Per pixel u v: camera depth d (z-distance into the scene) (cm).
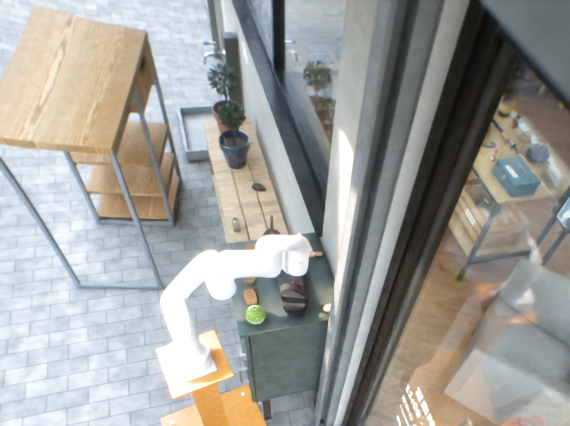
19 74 214.8
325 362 182.5
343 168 143.6
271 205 258.3
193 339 144.7
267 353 177.9
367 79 89.5
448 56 84.2
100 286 273.5
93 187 284.4
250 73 286.8
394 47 85.7
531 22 25.9
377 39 81.8
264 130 276.3
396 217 116.9
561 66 24.3
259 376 192.2
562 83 24.4
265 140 279.8
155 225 306.4
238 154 260.3
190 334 141.2
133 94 226.0
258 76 261.0
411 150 100.1
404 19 81.8
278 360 185.2
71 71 222.3
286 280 169.5
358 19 111.2
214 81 259.6
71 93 213.4
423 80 87.1
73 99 211.3
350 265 137.4
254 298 167.8
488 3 29.0
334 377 196.0
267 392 207.7
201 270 135.9
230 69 257.4
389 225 118.7
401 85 87.5
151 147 257.1
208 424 198.0
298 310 162.8
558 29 24.3
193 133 360.6
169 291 142.0
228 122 244.4
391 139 97.3
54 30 237.2
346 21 118.8
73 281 268.2
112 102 213.9
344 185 145.8
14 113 200.4
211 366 161.6
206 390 172.7
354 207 111.3
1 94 205.5
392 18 76.8
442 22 78.8
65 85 215.9
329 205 167.4
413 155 101.4
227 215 250.0
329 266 182.6
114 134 201.6
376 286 140.8
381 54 81.4
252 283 172.1
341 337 170.4
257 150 283.6
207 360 156.6
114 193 285.0
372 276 136.0
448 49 83.1
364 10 107.0
